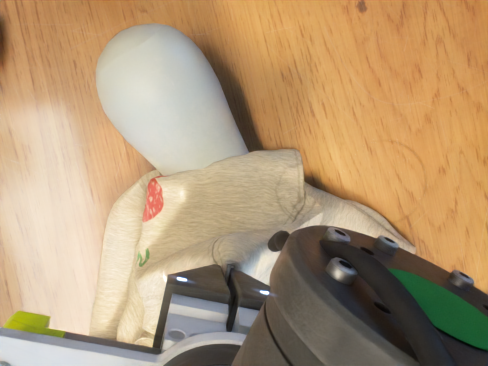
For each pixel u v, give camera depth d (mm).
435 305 96
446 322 90
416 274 109
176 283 223
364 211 413
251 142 422
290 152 382
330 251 96
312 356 82
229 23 419
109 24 420
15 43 421
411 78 419
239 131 422
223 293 225
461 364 78
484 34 418
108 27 420
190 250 327
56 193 424
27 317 213
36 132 423
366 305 83
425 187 422
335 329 78
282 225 361
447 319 92
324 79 420
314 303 81
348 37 419
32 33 421
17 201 425
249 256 284
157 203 370
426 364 69
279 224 363
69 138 423
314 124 421
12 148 424
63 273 426
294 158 379
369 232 401
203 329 212
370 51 419
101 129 423
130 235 409
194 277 240
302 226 334
